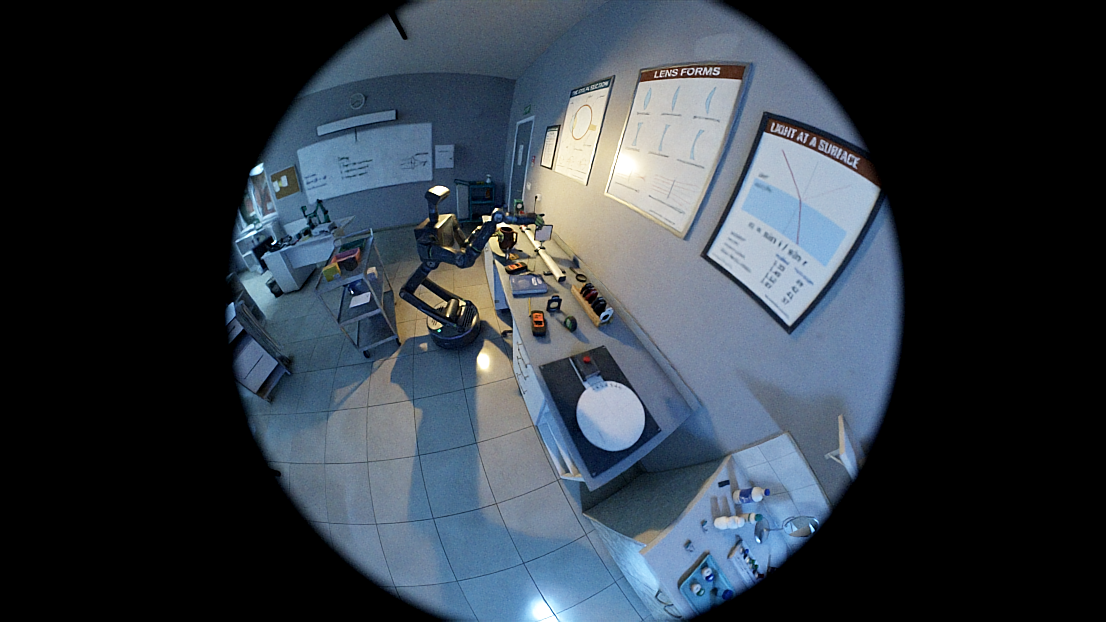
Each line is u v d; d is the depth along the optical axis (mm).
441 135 2476
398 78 1315
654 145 718
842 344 227
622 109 797
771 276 439
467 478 909
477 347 1722
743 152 406
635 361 934
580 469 529
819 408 269
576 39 821
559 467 1034
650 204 846
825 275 272
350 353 1220
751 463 457
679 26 283
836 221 208
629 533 441
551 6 516
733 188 490
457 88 1972
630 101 730
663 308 906
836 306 248
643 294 1013
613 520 609
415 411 1130
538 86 1587
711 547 259
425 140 2381
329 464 523
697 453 733
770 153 323
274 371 578
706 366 714
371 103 1358
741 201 476
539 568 536
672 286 839
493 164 3357
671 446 898
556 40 1027
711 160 521
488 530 679
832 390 239
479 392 1411
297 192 1329
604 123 950
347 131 1412
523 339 905
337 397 900
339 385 975
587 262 1443
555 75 1238
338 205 2115
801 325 359
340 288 1699
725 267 592
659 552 283
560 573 521
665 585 181
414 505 644
